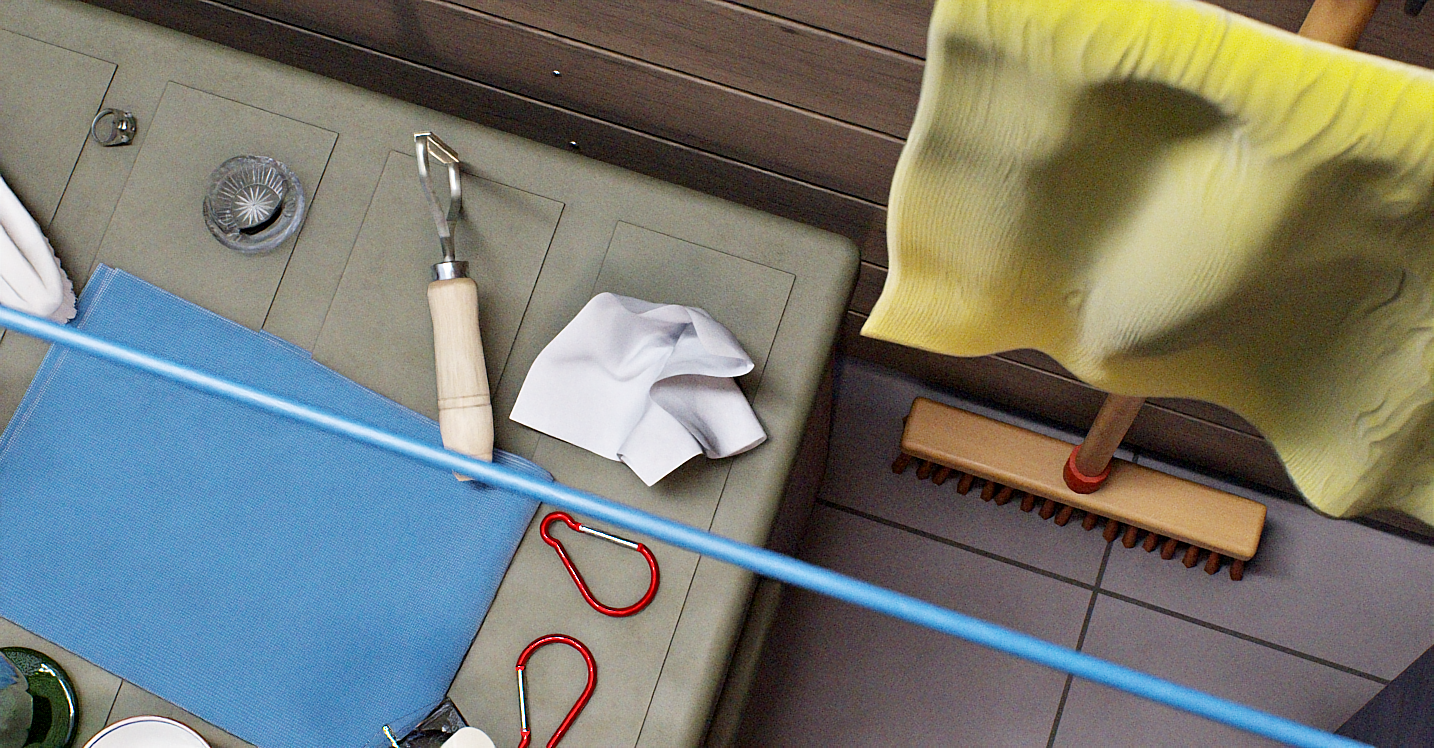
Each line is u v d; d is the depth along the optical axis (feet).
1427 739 4.708
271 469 4.517
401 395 4.561
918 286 2.548
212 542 4.485
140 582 4.469
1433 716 4.719
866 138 4.656
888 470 6.311
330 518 4.489
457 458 1.755
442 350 4.374
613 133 5.124
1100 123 1.975
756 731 6.147
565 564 4.446
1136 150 2.052
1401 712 5.099
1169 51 1.825
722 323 4.578
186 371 1.778
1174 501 5.975
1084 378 2.707
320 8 4.979
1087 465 5.761
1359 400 2.437
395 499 4.495
